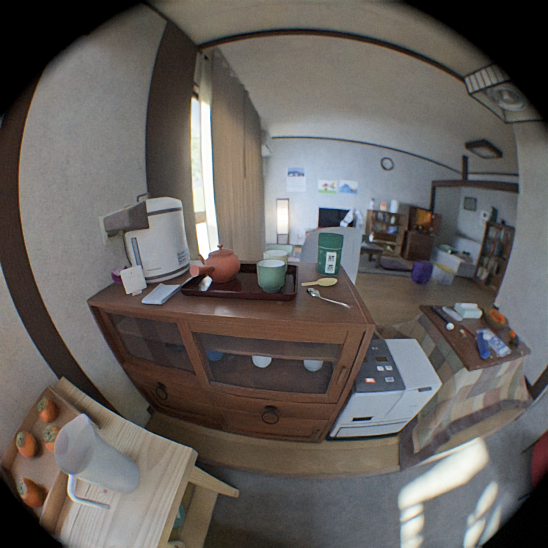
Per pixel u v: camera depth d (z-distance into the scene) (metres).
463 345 0.648
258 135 2.073
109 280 0.577
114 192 0.517
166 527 0.116
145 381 0.603
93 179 0.398
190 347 0.446
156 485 0.182
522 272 0.669
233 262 0.492
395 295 1.961
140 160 0.595
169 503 0.158
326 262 0.538
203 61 0.576
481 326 0.748
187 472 0.230
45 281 0.297
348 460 0.595
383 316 1.593
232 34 0.383
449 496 0.323
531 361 0.476
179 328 0.419
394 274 2.558
